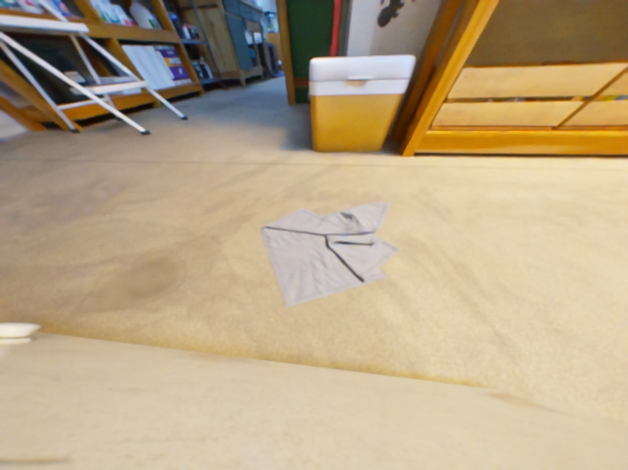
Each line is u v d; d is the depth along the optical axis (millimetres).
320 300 285
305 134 893
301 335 250
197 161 693
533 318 257
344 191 510
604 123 524
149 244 384
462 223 402
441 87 472
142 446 57
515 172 559
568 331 244
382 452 66
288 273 321
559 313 261
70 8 1215
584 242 353
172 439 61
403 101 712
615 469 71
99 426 64
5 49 713
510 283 296
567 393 201
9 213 482
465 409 119
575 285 290
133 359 155
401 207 450
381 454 65
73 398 81
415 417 99
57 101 1063
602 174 535
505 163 604
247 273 325
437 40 520
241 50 2327
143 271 335
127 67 1312
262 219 433
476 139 585
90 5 1062
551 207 433
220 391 106
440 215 424
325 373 177
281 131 941
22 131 1080
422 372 217
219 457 56
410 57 461
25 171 674
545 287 289
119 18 1281
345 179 559
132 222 439
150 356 172
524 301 275
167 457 54
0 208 500
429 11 521
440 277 308
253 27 2595
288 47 1162
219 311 277
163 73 1572
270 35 4039
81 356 148
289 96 1409
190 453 56
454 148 619
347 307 276
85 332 261
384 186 523
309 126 992
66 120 972
